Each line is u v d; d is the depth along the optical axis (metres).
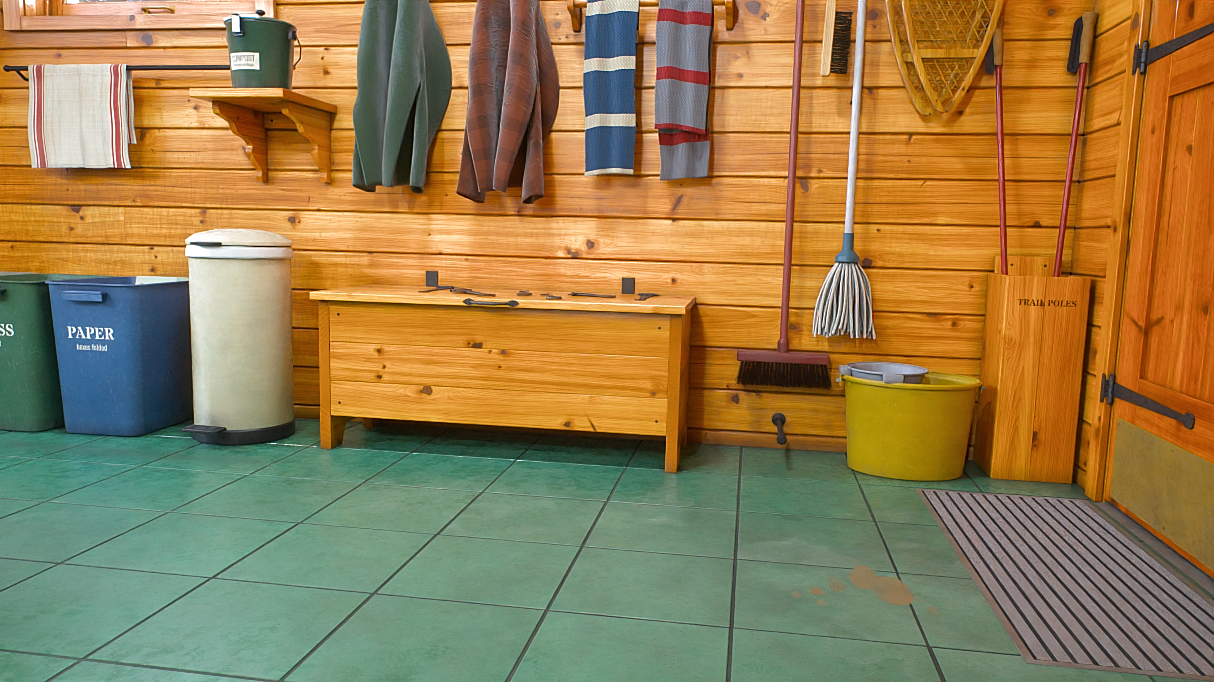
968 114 2.488
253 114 2.755
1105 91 2.303
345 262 2.846
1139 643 1.419
